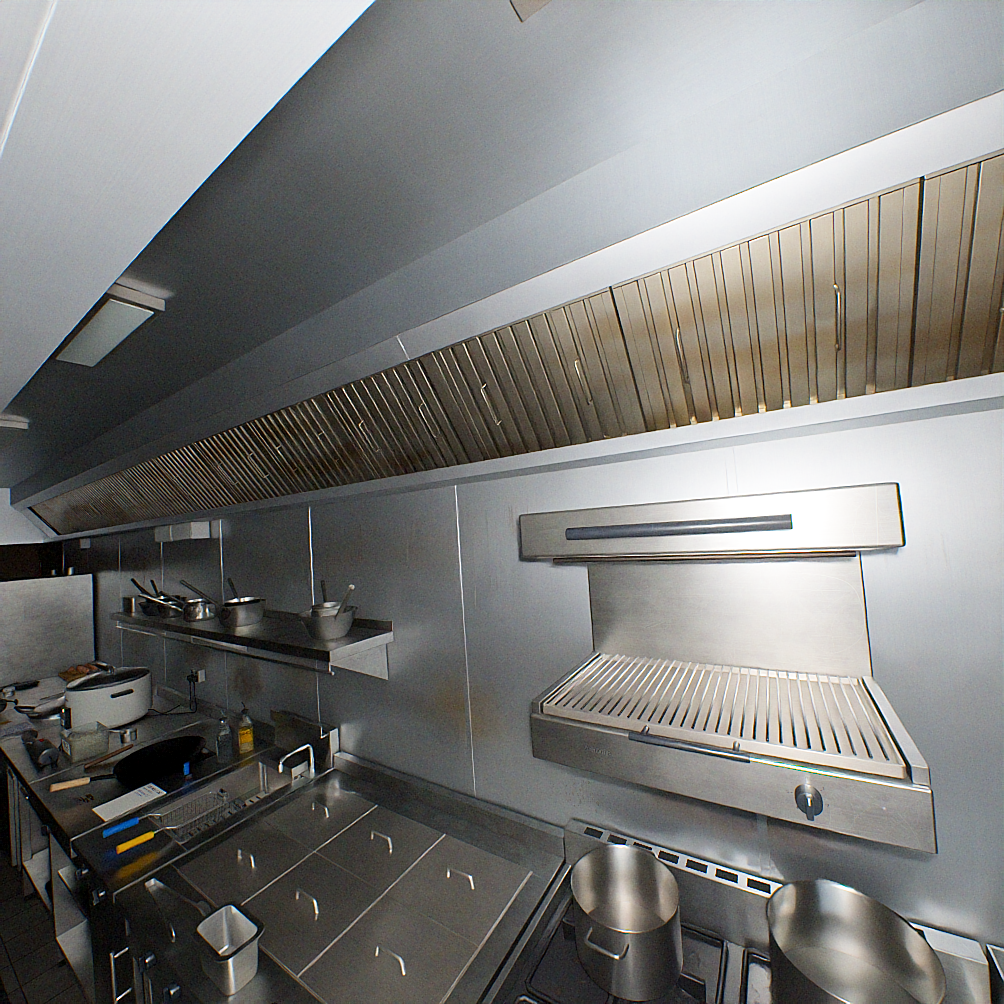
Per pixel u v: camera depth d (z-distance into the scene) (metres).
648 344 0.937
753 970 0.924
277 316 1.352
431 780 1.594
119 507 2.882
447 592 1.562
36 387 1.746
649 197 0.798
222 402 1.691
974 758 0.824
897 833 0.545
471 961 0.955
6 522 4.058
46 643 3.473
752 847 1.030
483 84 0.681
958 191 0.623
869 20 0.609
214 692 2.530
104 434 2.494
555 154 0.825
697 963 0.952
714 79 0.693
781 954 0.739
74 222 0.204
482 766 1.469
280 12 0.128
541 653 1.352
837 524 0.595
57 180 0.179
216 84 0.147
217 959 0.891
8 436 2.274
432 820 1.460
